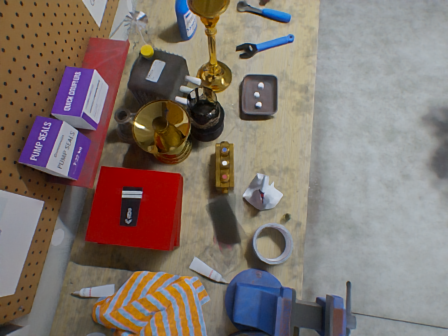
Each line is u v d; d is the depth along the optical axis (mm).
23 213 560
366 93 1854
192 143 847
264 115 871
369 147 1757
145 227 677
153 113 742
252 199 778
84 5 671
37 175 587
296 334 711
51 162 517
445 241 1594
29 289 608
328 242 1621
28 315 650
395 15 2001
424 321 1495
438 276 1549
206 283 752
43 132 525
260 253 766
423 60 1898
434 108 1805
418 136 1762
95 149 630
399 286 1544
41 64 557
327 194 1693
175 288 716
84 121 595
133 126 721
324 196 1690
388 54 1922
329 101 1851
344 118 1815
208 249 774
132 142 858
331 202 1679
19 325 625
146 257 776
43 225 627
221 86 889
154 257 775
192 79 836
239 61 925
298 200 798
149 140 724
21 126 527
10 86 491
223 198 809
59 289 762
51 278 720
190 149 839
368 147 1758
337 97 1856
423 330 1484
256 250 714
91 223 686
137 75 790
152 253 778
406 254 1585
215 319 728
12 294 560
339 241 1620
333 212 1664
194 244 780
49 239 655
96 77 612
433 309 1508
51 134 523
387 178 1702
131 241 670
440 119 1784
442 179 1686
